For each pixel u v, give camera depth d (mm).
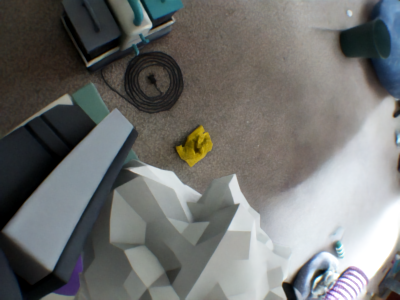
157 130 1028
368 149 1730
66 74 842
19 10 715
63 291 148
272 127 1278
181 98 1050
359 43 1290
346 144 1585
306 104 1362
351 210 1747
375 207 1937
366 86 1618
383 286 2452
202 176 1147
